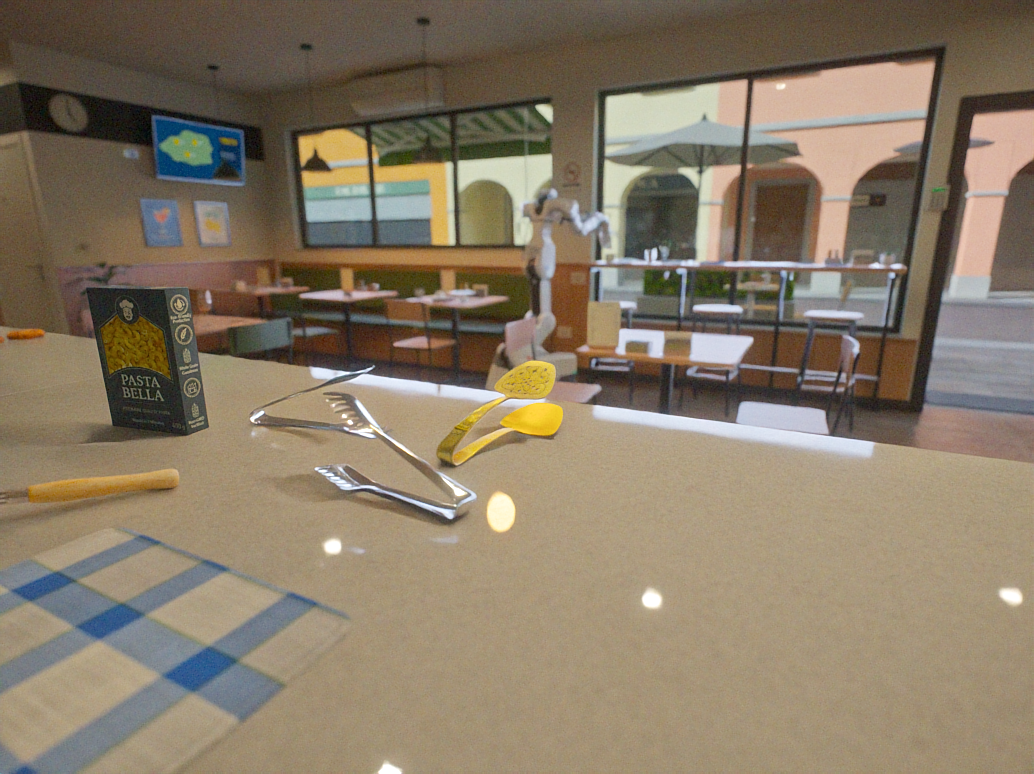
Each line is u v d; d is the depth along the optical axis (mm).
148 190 5639
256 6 3974
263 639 368
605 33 4541
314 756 288
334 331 5218
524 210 4440
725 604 405
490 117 6171
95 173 5225
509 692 327
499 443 726
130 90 5400
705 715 311
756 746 292
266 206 6811
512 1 3917
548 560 461
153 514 543
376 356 5950
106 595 414
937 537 493
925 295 4065
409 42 4720
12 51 4619
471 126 6460
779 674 340
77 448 718
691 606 403
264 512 546
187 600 408
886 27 3834
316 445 723
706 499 567
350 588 426
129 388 775
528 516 535
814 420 2603
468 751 290
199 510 551
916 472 629
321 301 6695
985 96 3673
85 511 550
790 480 610
